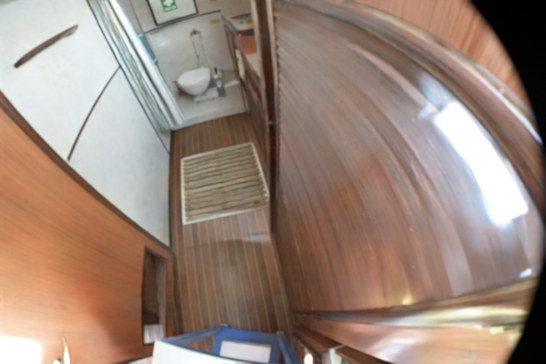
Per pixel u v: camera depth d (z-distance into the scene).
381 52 0.102
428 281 0.111
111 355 0.616
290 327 1.155
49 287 0.444
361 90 0.160
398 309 0.144
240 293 1.321
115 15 0.755
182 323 1.275
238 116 2.136
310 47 0.208
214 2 1.355
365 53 0.125
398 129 0.121
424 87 0.078
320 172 0.338
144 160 1.377
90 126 0.785
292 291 0.965
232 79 2.273
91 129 0.793
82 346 0.492
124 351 0.704
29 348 0.288
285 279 1.181
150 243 1.189
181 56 1.884
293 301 0.979
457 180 0.077
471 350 0.052
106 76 0.917
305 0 0.148
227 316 1.260
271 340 0.960
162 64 1.922
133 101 1.287
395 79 0.105
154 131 1.656
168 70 2.011
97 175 0.820
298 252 0.674
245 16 1.267
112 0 0.643
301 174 0.466
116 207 0.939
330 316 0.374
